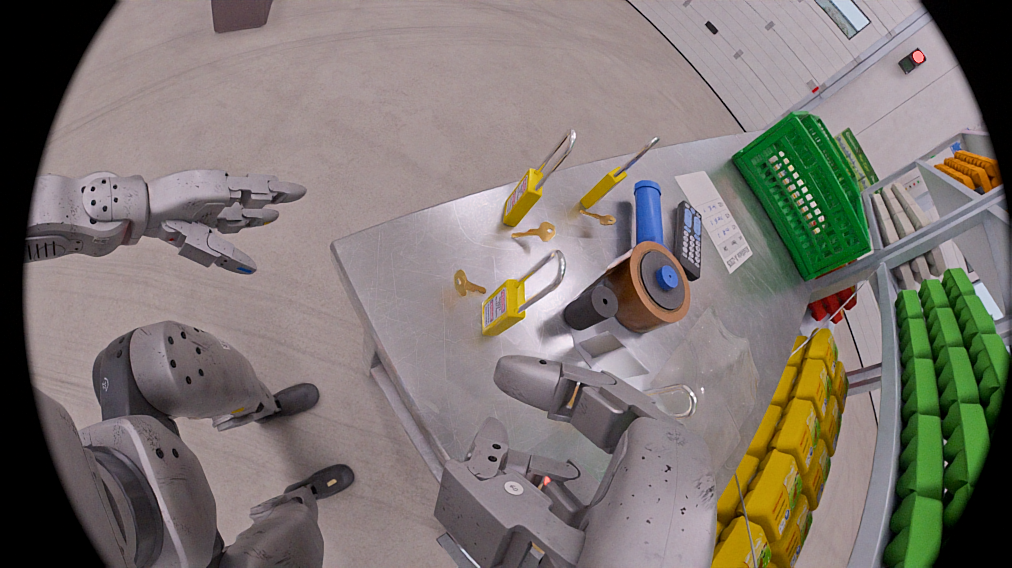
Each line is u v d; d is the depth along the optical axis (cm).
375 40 137.6
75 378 46.1
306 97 111.5
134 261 66.4
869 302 272.2
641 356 41.0
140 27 78.5
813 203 85.8
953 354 27.1
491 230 37.9
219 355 29.9
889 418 30.0
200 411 25.4
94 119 62.7
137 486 11.8
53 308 45.6
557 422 33.3
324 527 71.2
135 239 17.0
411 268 32.4
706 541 7.2
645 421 12.1
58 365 43.1
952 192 57.9
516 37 187.8
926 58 127.4
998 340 19.6
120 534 8.2
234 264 25.5
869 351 283.9
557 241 41.4
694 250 50.9
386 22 145.7
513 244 38.5
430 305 32.0
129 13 75.1
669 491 8.6
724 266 57.5
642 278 37.6
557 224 42.4
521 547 9.3
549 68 187.5
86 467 7.1
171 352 21.7
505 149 144.8
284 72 110.5
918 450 22.7
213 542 16.6
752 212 73.6
